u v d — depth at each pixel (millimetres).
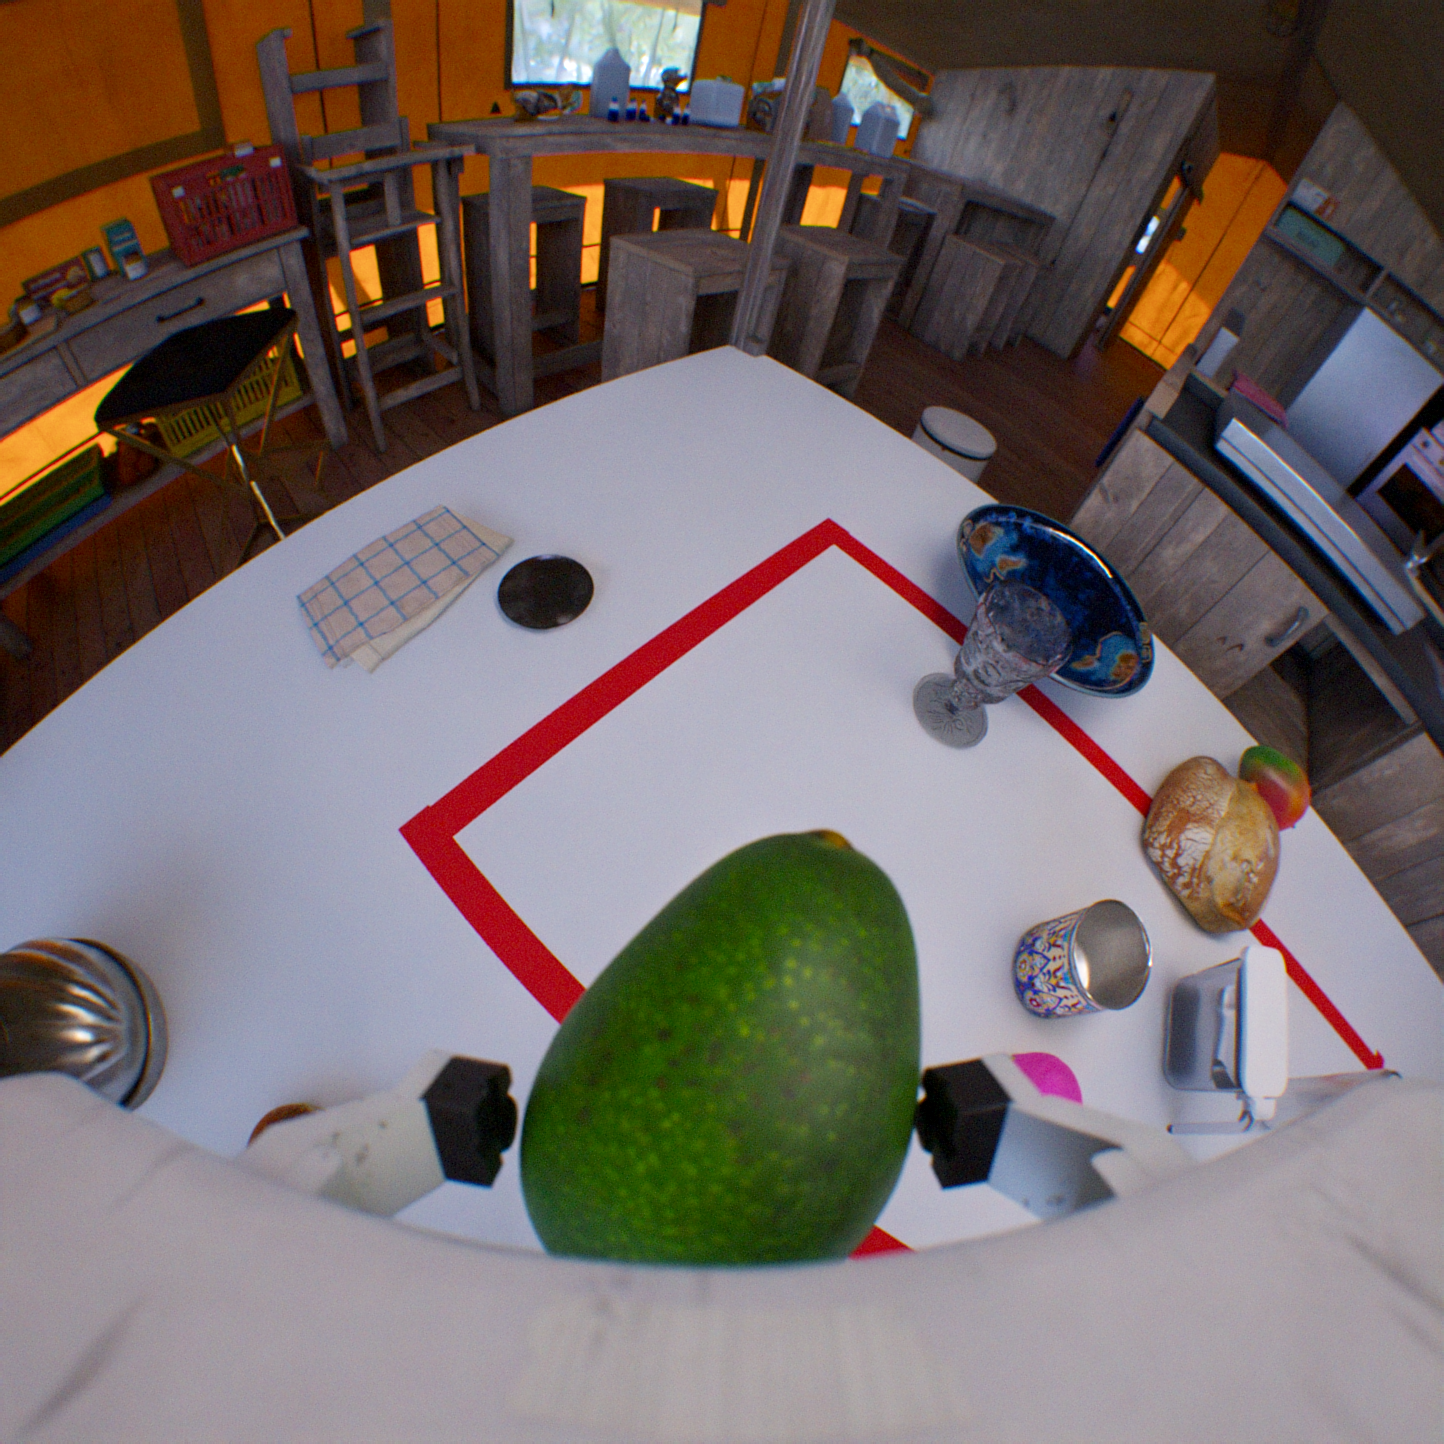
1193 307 4232
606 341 1670
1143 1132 50
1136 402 1415
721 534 600
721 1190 55
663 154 2286
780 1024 70
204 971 287
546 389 2080
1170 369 943
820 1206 57
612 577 545
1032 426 2737
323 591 467
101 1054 190
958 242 2484
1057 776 513
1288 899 480
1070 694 575
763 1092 63
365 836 376
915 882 435
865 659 544
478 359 2113
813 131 1798
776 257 1421
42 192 591
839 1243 58
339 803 384
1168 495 938
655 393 738
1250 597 898
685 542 585
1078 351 3901
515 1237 250
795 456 704
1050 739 536
